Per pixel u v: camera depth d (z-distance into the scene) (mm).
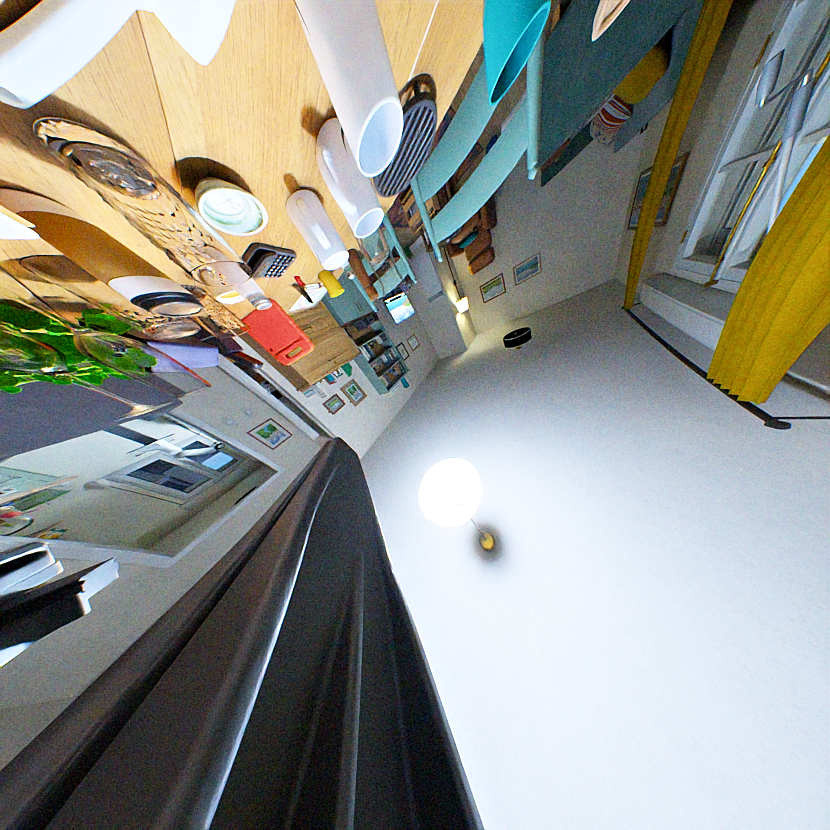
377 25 249
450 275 4259
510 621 964
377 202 398
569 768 762
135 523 4047
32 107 259
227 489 4749
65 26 227
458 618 1047
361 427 2931
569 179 3270
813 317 947
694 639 810
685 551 932
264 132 323
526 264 3960
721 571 882
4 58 234
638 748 744
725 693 755
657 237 2403
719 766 711
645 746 742
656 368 1694
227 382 2733
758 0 1770
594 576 954
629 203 3199
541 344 2976
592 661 835
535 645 898
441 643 1023
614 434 1391
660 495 1075
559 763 770
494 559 1140
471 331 5019
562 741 783
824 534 902
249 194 348
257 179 363
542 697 833
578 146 3075
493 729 842
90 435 3858
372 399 3160
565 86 1928
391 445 2734
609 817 718
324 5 238
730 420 1237
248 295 453
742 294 1122
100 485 3847
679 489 1073
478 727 858
